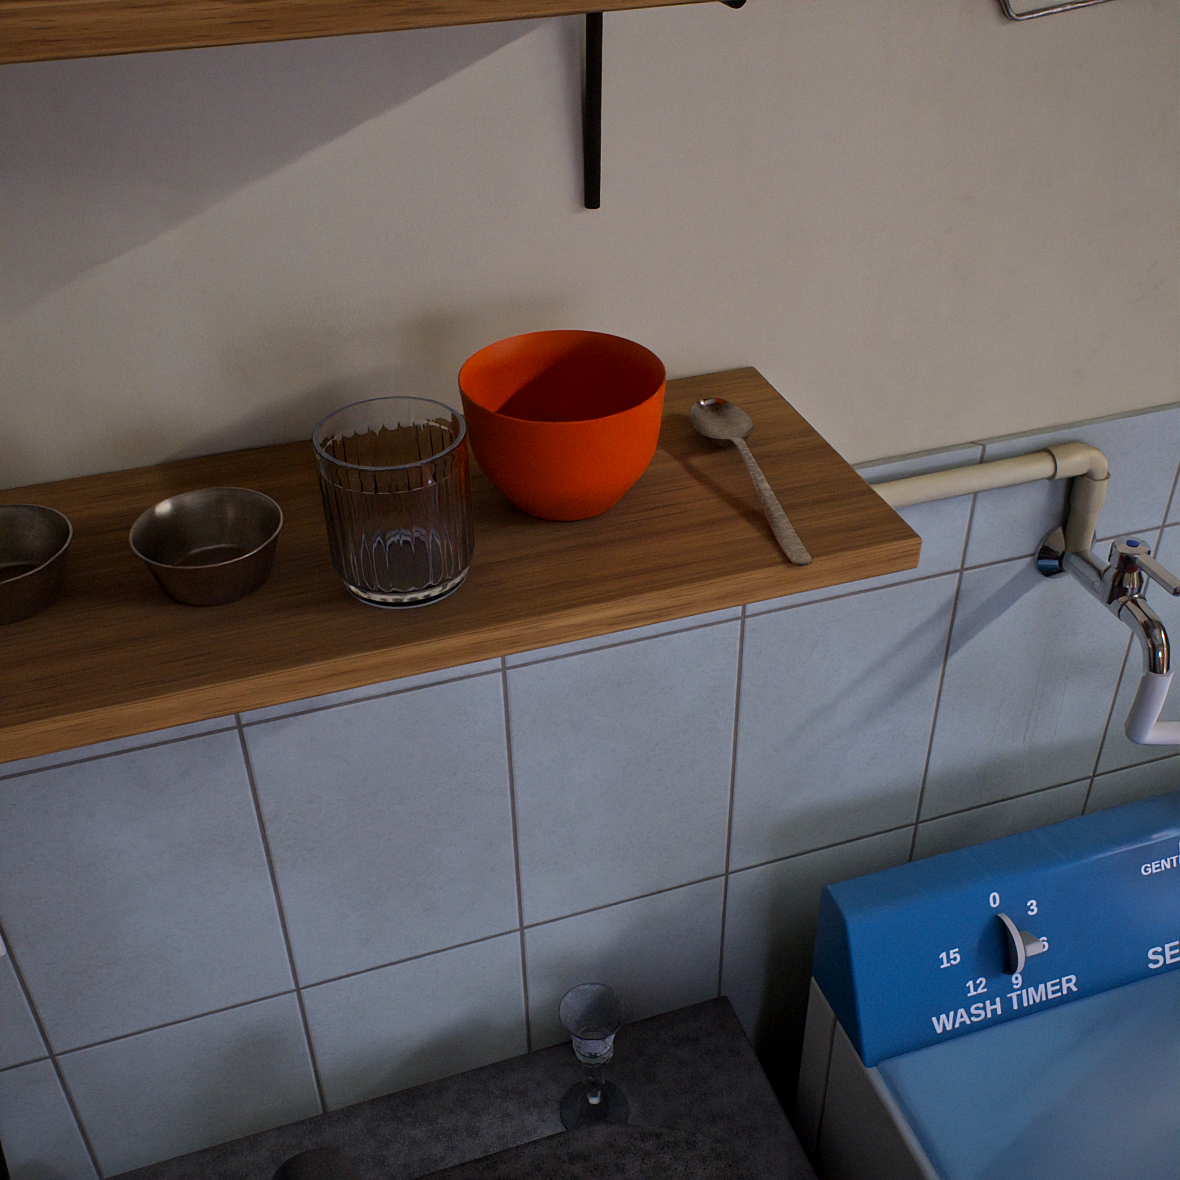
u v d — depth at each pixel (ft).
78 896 3.333
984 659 3.930
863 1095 3.737
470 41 2.528
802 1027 4.709
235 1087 3.920
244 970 3.664
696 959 4.293
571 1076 4.209
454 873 3.717
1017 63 2.921
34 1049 3.575
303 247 2.643
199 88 2.423
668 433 2.863
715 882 4.107
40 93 2.347
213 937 3.558
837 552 2.483
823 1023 3.926
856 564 2.500
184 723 2.214
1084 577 3.639
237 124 2.477
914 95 2.884
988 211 3.108
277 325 2.714
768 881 4.188
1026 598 3.841
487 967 3.985
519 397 2.712
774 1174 3.935
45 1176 3.868
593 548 2.506
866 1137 3.778
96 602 2.386
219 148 2.491
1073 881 3.804
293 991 3.773
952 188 3.043
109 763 3.140
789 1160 3.970
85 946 3.431
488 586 2.410
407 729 3.373
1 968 3.383
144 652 2.266
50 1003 3.502
